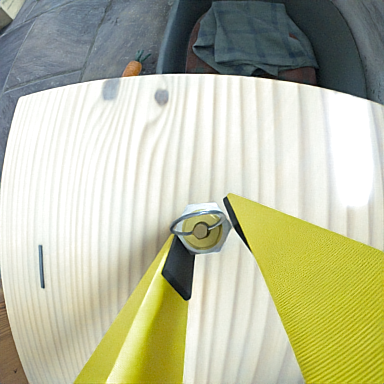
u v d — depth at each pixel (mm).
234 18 688
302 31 754
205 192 106
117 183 109
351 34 508
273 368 95
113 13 850
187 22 759
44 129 115
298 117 107
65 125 114
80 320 103
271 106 108
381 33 385
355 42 509
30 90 833
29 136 115
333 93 107
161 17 826
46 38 868
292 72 683
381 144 103
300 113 107
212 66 689
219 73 691
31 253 108
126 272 104
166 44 665
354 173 103
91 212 108
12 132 117
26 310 105
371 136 104
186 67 718
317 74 740
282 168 105
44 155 113
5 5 778
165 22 821
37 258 107
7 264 108
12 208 111
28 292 106
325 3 550
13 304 106
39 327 103
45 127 115
